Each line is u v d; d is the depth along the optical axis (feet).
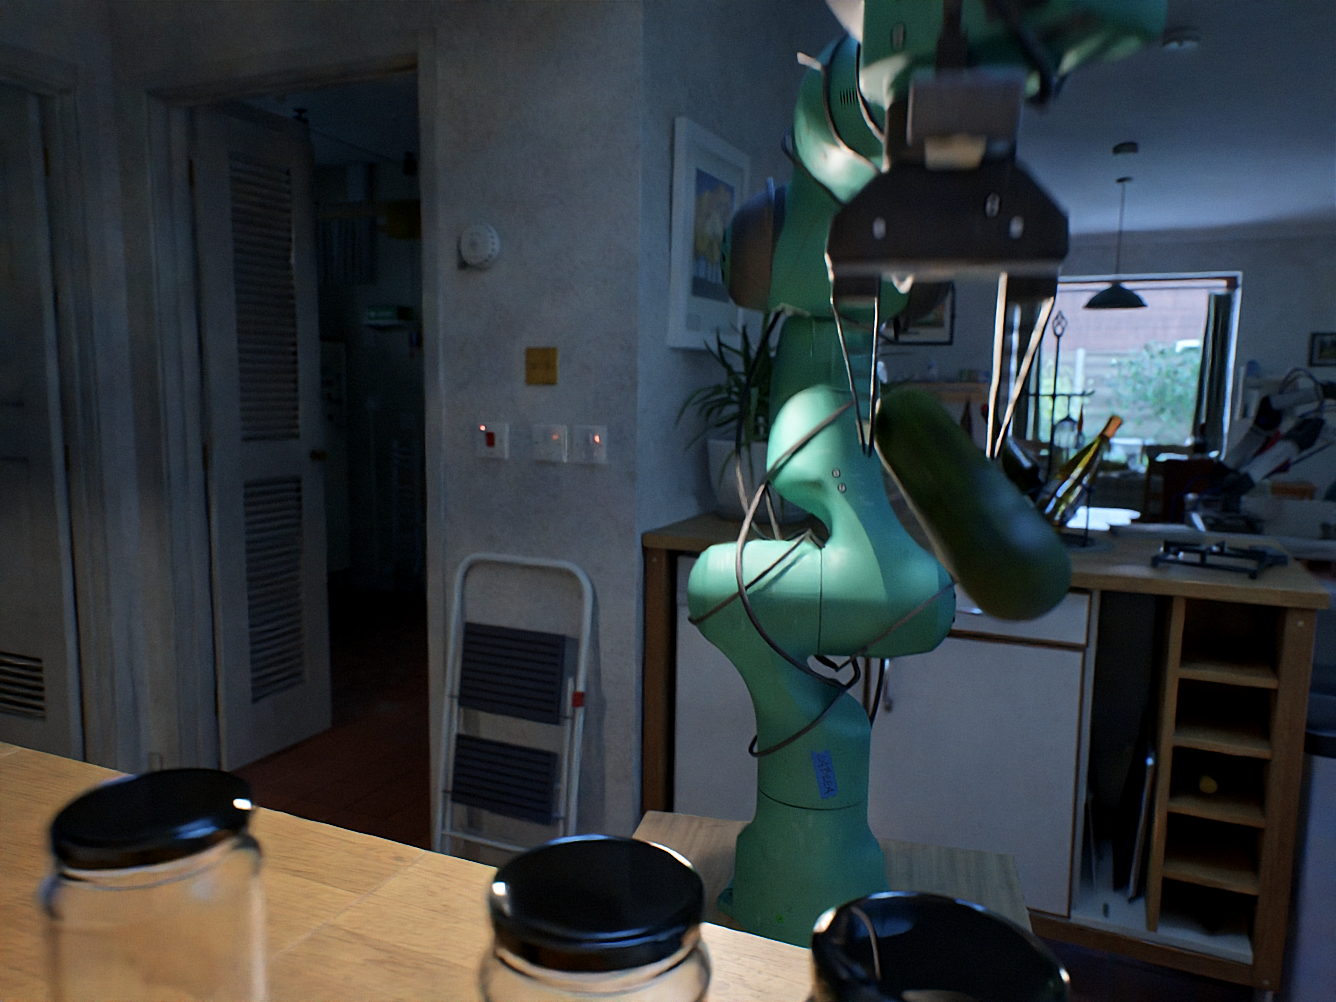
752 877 3.232
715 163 8.088
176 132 9.222
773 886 3.158
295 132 10.923
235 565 10.075
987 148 1.461
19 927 2.091
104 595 9.430
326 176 18.112
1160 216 22.146
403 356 17.845
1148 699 7.975
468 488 8.012
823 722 3.051
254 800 1.506
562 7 7.182
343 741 11.162
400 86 12.923
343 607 17.555
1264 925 6.033
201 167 9.398
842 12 1.805
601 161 7.189
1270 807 5.946
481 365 7.825
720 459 8.085
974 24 1.370
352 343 18.300
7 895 2.217
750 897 3.233
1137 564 6.465
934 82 1.272
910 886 3.534
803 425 3.100
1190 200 20.203
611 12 7.027
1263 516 12.352
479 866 2.365
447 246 7.832
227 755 10.153
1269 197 19.821
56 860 1.362
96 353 9.146
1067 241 1.482
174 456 9.473
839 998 1.039
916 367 26.993
